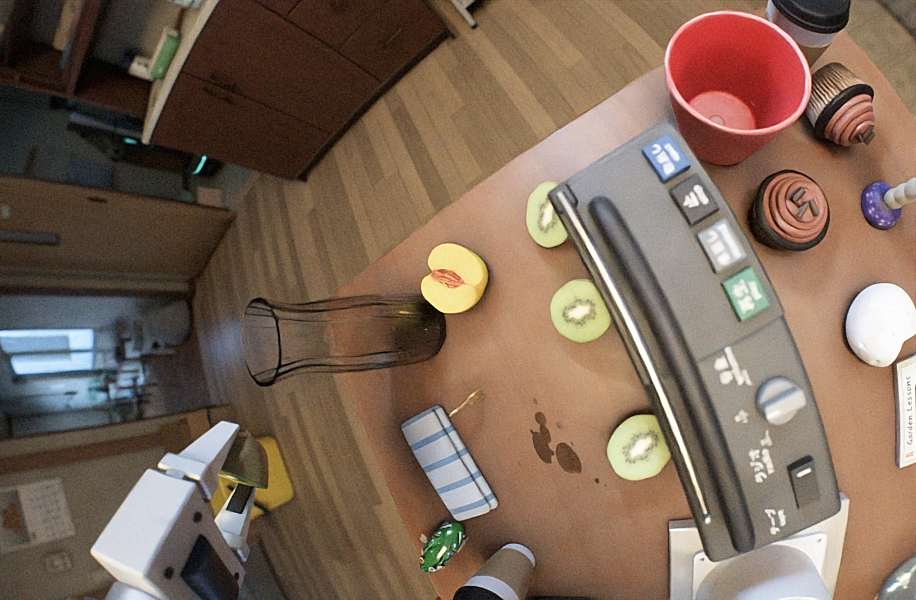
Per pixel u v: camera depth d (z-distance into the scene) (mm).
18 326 1583
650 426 253
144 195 1638
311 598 1736
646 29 843
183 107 922
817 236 177
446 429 370
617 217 136
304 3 821
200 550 121
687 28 176
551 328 325
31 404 2616
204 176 2388
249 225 1991
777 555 171
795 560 158
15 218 983
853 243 181
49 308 1709
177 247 2049
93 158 1998
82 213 1305
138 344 2477
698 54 200
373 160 1413
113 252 1701
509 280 348
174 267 2215
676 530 238
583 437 305
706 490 140
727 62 199
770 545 186
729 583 178
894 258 158
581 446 305
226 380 2170
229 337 2126
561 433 316
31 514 868
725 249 138
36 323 1716
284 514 1813
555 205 182
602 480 293
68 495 1122
